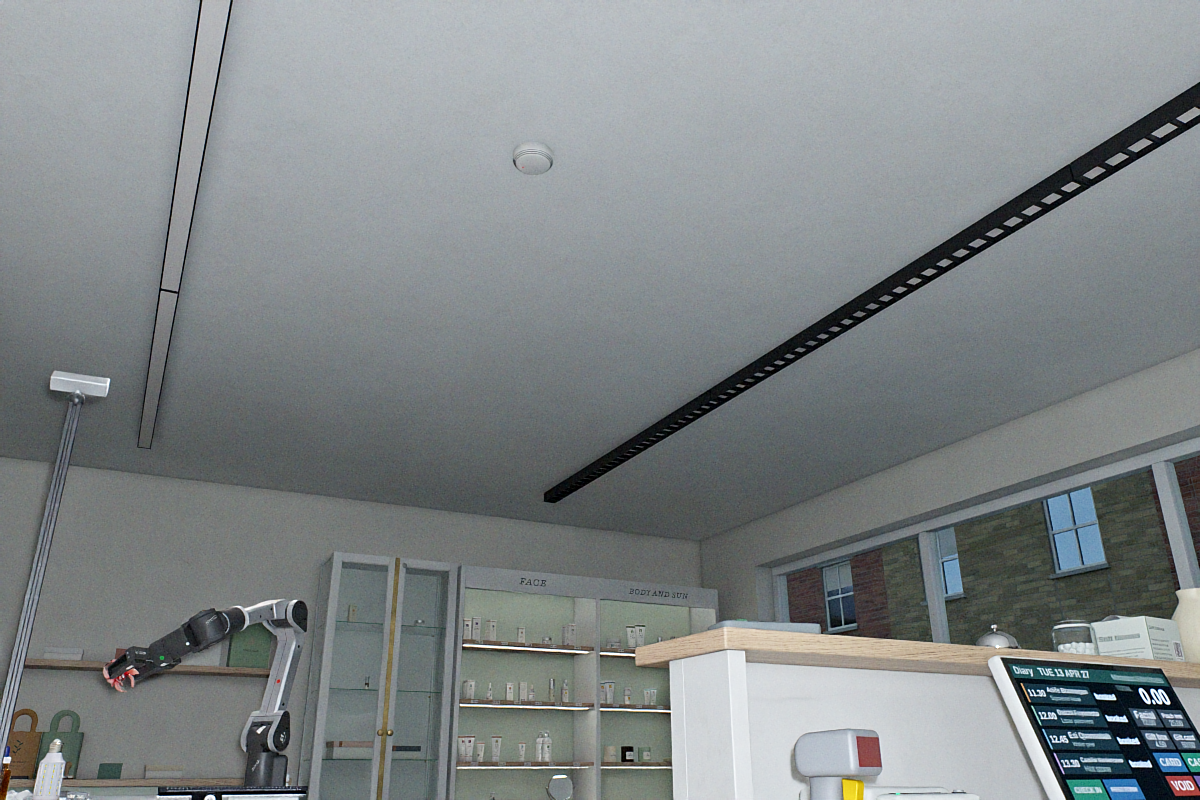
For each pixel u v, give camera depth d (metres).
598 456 4.901
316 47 2.143
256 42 2.127
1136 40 2.133
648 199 2.714
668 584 6.459
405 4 2.024
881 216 2.802
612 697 5.729
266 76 2.231
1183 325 3.492
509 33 2.105
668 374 3.901
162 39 2.118
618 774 5.800
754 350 3.683
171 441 4.655
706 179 2.624
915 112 2.362
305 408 4.245
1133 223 2.843
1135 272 3.121
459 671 5.241
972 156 2.531
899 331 3.530
